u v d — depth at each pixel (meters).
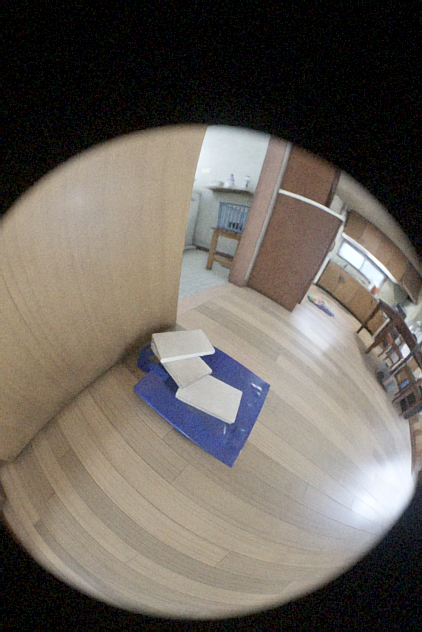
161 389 0.401
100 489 0.246
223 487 0.304
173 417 0.374
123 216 0.159
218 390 0.423
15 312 0.112
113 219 0.151
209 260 1.040
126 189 0.108
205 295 0.802
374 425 0.468
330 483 0.300
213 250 0.955
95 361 0.368
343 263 1.730
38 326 0.172
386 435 0.428
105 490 0.248
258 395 0.470
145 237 0.236
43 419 0.273
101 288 0.252
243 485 0.310
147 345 0.508
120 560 0.126
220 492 0.296
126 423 0.362
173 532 0.217
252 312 0.781
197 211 1.182
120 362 0.465
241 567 0.145
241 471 0.333
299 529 0.211
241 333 0.646
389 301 1.201
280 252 0.681
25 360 0.173
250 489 0.304
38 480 0.186
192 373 0.402
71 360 0.292
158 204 0.180
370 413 0.517
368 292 1.430
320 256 0.520
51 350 0.227
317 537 0.171
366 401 0.569
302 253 0.589
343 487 0.280
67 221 0.090
